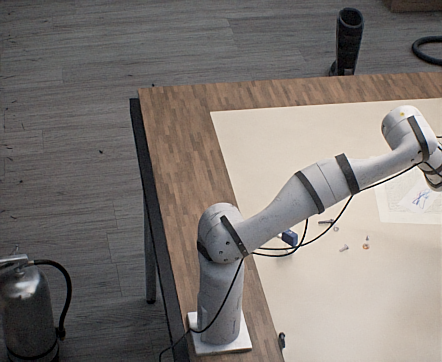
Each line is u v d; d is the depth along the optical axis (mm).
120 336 3163
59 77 4533
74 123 4208
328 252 2211
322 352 1949
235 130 2614
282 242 2235
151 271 3208
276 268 2159
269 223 1750
